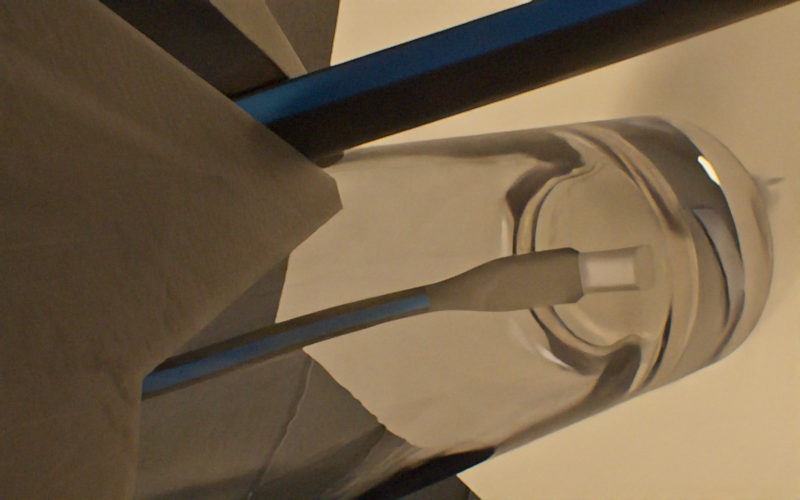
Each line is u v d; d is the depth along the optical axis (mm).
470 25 72
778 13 195
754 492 218
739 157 207
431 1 272
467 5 261
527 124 252
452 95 72
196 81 54
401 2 281
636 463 242
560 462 262
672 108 218
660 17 71
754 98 202
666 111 219
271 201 61
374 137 74
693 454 229
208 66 70
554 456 264
